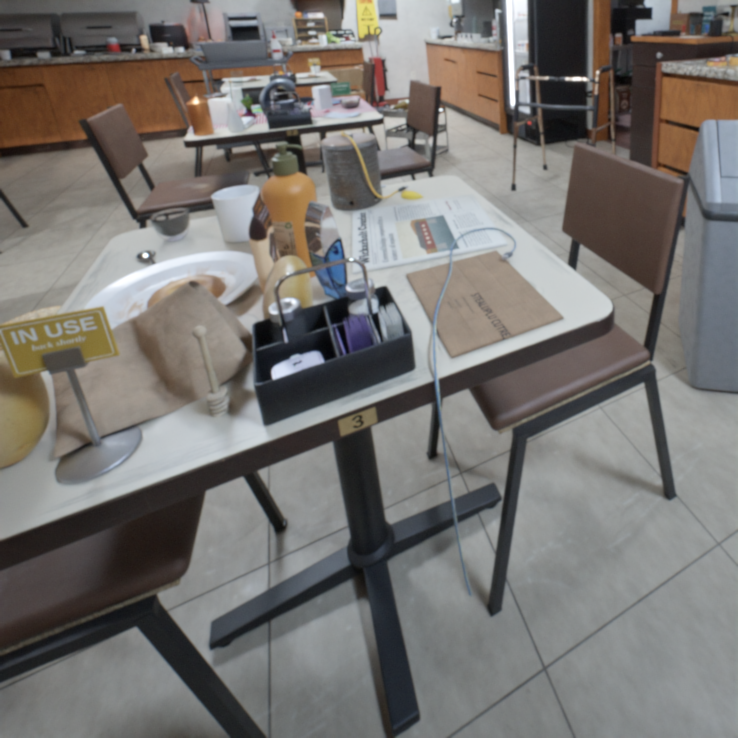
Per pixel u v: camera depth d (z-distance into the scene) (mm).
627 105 4828
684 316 1698
